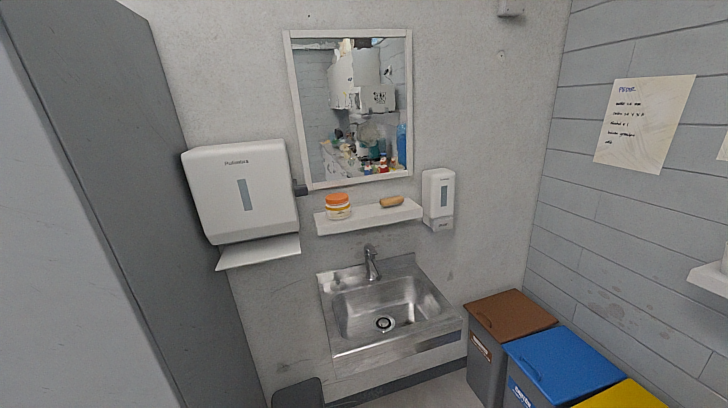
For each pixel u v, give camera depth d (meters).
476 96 1.066
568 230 1.215
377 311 1.133
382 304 1.142
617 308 1.069
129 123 0.556
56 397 0.487
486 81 1.056
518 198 1.307
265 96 0.860
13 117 0.349
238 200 0.807
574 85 1.090
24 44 0.351
